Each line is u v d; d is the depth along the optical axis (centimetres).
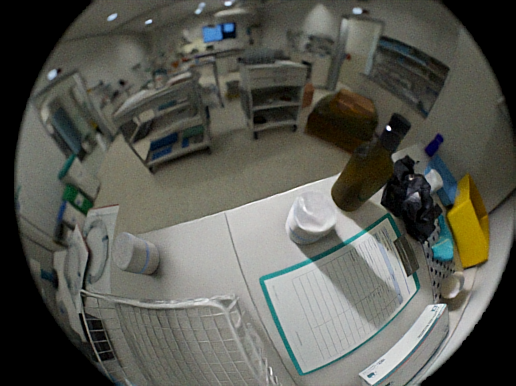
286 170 147.6
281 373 8.5
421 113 95.4
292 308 16.3
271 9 295.6
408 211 21.6
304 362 9.7
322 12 161.5
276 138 177.4
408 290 14.2
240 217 25.7
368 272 18.6
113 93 169.0
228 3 208.9
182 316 14.3
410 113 112.7
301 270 20.0
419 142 49.0
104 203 115.2
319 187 29.6
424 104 105.8
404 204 22.7
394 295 14.6
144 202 121.8
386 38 93.6
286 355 11.1
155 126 119.8
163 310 14.1
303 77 122.7
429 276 14.3
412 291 13.7
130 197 124.1
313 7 166.7
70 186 66.4
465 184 17.8
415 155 39.1
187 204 123.5
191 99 123.1
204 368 8.0
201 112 115.3
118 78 181.0
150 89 95.0
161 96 83.2
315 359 9.8
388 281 16.7
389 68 133.0
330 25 176.2
